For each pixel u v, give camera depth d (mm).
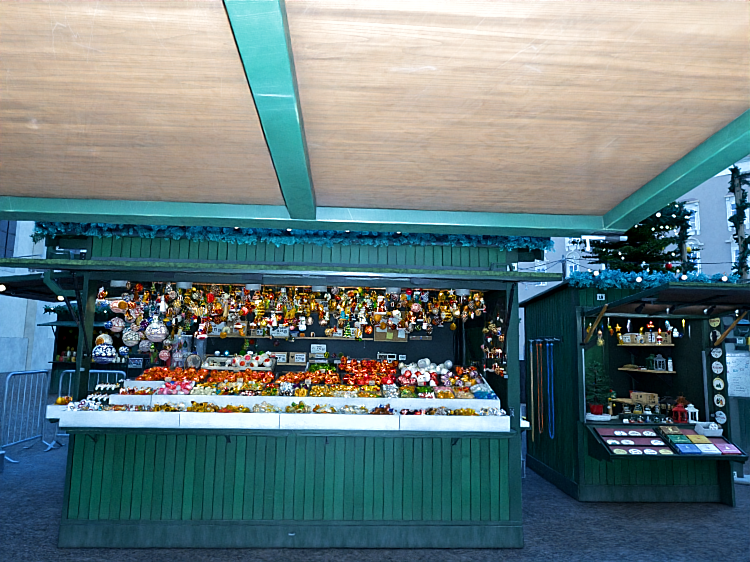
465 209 1260
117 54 713
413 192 1163
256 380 4405
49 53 713
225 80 767
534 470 6595
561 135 909
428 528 4027
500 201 1208
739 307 5009
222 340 6548
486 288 4305
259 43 633
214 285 4237
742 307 5007
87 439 3994
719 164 929
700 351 5775
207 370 4526
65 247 4209
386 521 4024
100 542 3892
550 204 1221
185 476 3997
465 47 689
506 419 3933
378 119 867
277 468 4040
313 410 3939
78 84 782
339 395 4200
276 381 4414
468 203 1222
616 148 952
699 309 5150
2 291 4568
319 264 4257
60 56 719
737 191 9953
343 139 934
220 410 3858
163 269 3041
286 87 720
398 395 4242
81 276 4334
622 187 1121
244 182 1123
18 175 1104
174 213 1229
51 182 1137
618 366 7113
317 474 4049
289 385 4313
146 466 3992
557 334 6022
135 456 3997
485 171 1054
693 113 836
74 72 753
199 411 3858
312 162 1025
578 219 1281
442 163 1021
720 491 5411
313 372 4678
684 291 4148
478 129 894
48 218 1253
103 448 3991
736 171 9987
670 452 4992
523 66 726
